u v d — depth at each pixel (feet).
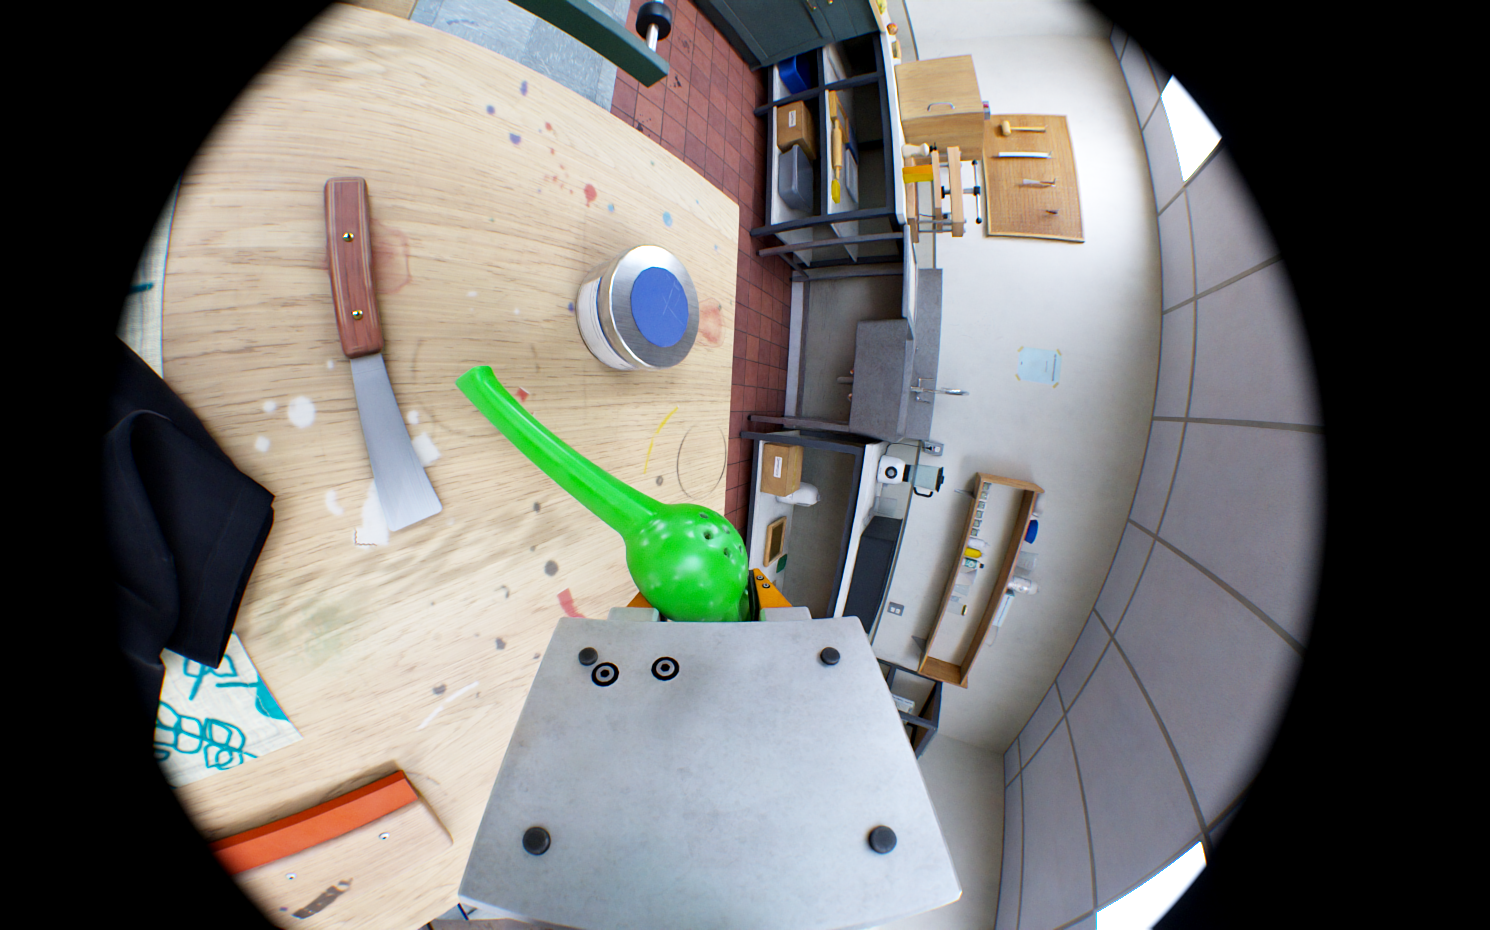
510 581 0.714
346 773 0.381
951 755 6.225
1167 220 2.089
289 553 0.333
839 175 4.366
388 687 0.483
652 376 0.958
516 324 0.607
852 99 4.846
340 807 0.328
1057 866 2.132
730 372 1.274
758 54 3.765
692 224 0.929
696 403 1.148
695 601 0.421
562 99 0.484
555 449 0.479
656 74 0.673
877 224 5.785
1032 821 3.376
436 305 0.469
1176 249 2.102
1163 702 1.949
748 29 3.193
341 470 0.398
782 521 7.706
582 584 0.897
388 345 0.421
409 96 0.267
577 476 0.475
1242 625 1.121
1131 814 1.537
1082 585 4.661
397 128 0.285
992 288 4.830
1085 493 4.486
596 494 0.473
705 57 3.377
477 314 0.536
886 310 6.214
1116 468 4.028
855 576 5.901
